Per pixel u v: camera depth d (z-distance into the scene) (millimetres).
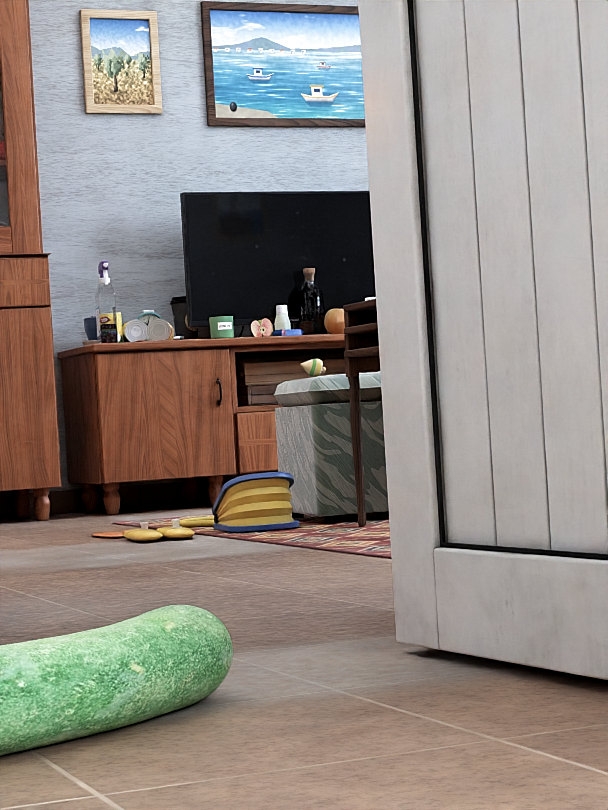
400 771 1333
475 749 1401
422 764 1354
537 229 1719
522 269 1746
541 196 1710
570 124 1661
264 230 5795
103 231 5814
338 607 2485
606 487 1643
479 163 1807
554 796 1218
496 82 1771
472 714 1560
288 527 4176
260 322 5725
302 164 6087
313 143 6104
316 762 1387
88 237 5795
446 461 1896
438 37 1866
